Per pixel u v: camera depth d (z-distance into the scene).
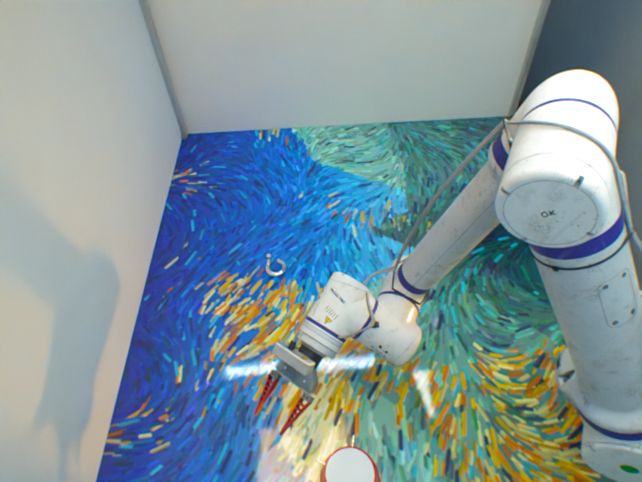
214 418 1.134
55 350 0.926
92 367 1.067
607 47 2.012
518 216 0.556
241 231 1.523
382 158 1.725
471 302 1.313
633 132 1.888
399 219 1.527
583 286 0.612
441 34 1.597
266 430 1.111
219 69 1.669
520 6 1.532
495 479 1.020
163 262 1.454
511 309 1.293
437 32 1.591
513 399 1.132
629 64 1.881
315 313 1.008
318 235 1.498
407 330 1.014
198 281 1.402
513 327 1.257
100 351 1.108
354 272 1.398
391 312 1.027
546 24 2.511
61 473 0.921
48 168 0.935
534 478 1.018
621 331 0.656
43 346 0.888
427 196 1.589
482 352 1.215
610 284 0.606
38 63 0.917
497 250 1.427
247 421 1.126
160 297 1.370
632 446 0.793
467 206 0.818
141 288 1.374
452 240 0.880
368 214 1.547
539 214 0.541
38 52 0.919
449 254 0.910
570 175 0.493
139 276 1.365
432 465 1.045
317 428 1.109
